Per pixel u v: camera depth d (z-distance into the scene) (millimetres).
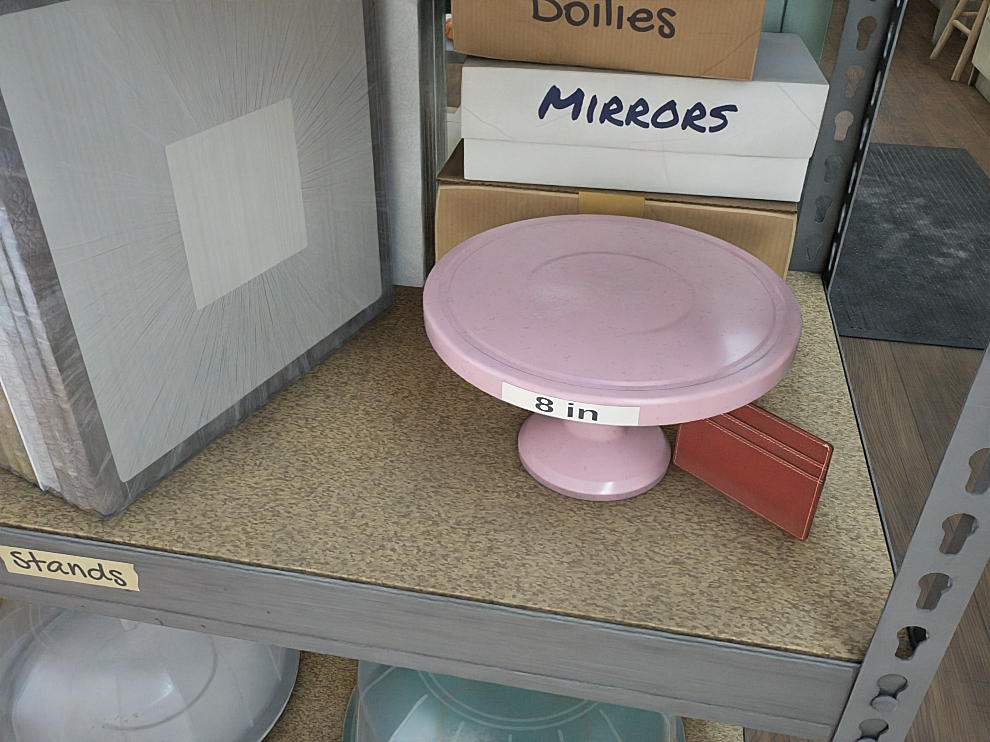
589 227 611
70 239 460
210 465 587
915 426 1581
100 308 489
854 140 760
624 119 620
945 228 2266
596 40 599
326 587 510
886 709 473
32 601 576
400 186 740
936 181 2526
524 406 462
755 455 536
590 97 614
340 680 984
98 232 474
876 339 1819
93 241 473
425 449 604
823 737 503
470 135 641
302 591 518
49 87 425
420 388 664
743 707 501
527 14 602
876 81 722
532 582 507
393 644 530
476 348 482
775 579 512
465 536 537
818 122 603
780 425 516
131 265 500
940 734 1074
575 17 595
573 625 488
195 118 509
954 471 385
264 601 530
